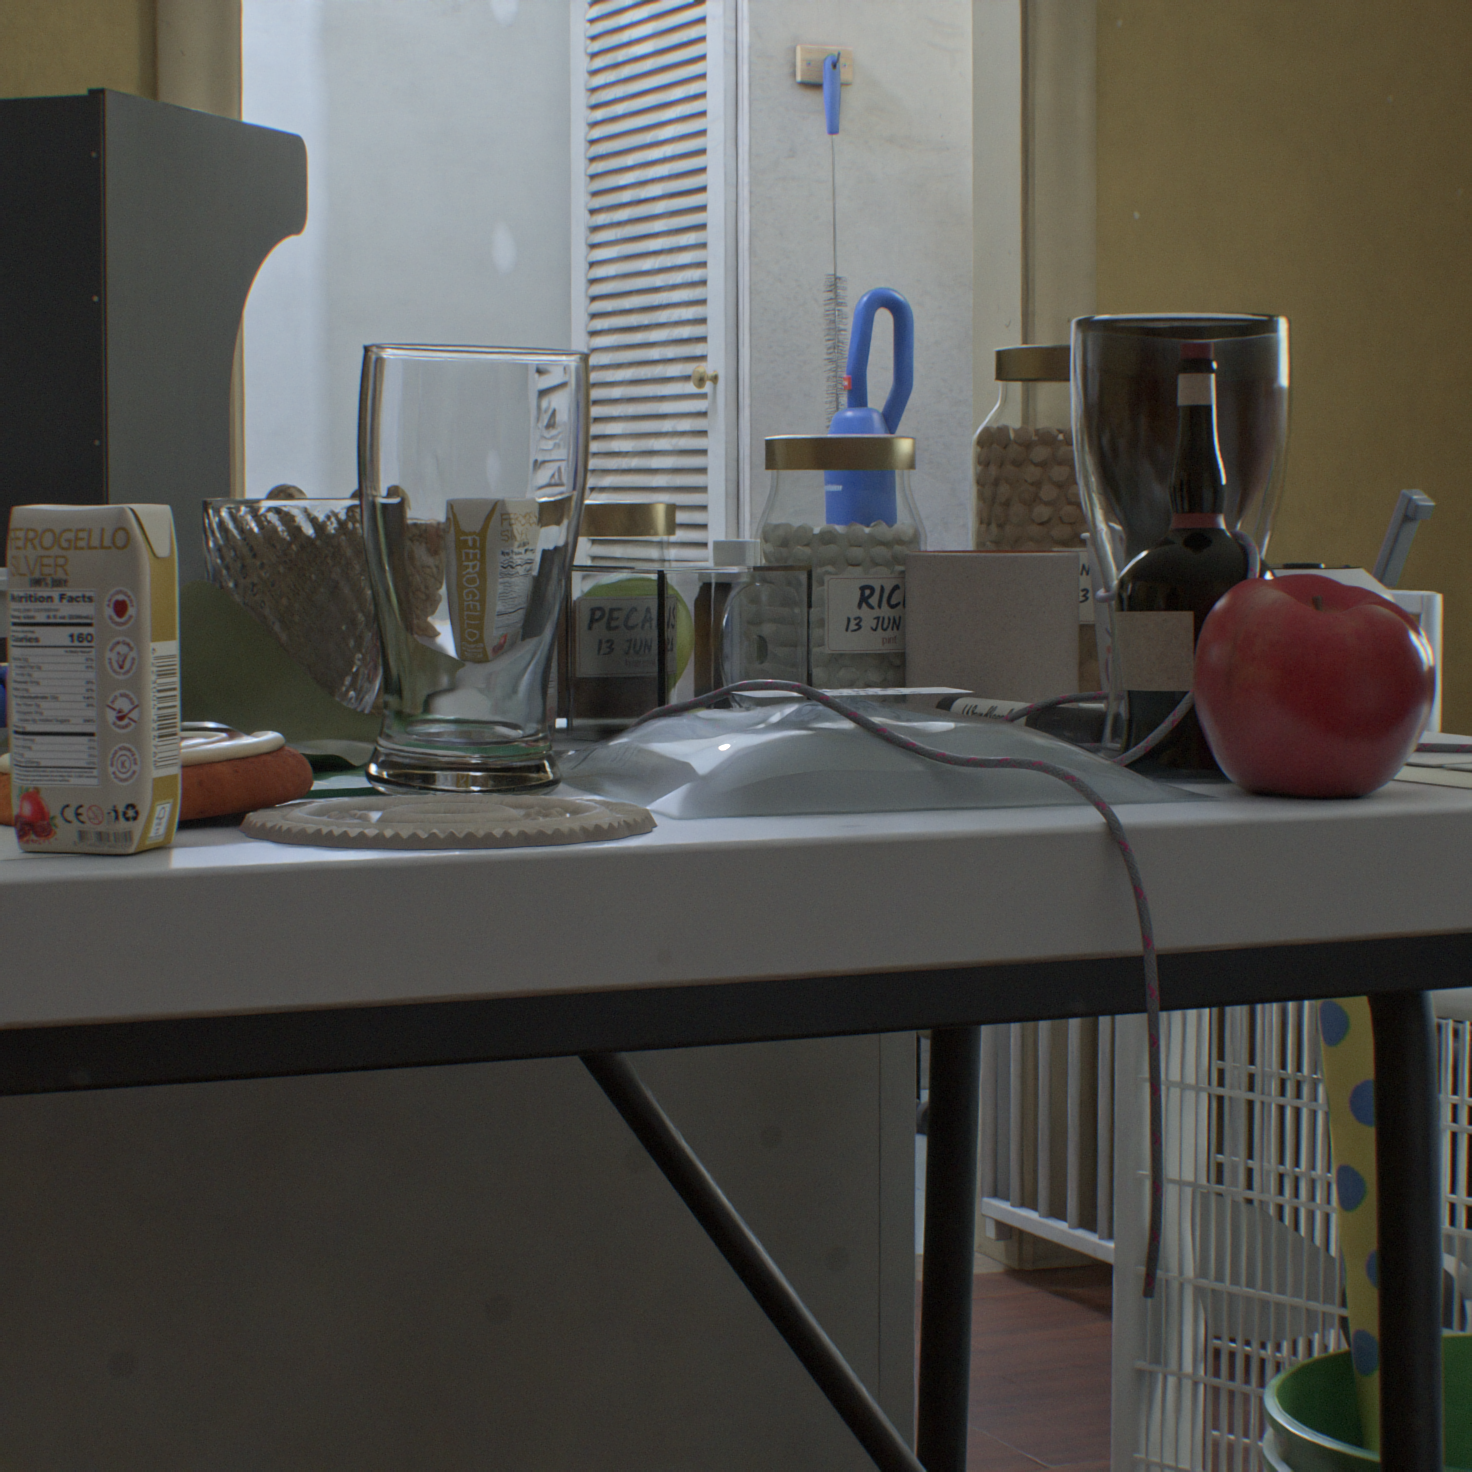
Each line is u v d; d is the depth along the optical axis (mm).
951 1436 1676
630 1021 1116
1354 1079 1862
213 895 998
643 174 4898
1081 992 1183
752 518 4634
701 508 4762
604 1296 1729
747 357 4622
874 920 1085
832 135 4605
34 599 1018
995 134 3655
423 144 5087
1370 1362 1855
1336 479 3790
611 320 5036
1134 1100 2554
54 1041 1040
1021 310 3617
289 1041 1070
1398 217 3801
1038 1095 3678
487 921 1032
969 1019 1167
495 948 1034
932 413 4733
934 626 1538
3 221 2520
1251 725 1186
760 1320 1765
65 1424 1621
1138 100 3658
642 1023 1118
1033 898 1107
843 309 4668
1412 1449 1301
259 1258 1654
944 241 4723
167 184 2598
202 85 3236
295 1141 1658
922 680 1546
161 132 2585
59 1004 981
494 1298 1705
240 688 1400
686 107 4750
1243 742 1192
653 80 4856
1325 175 3759
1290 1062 2441
